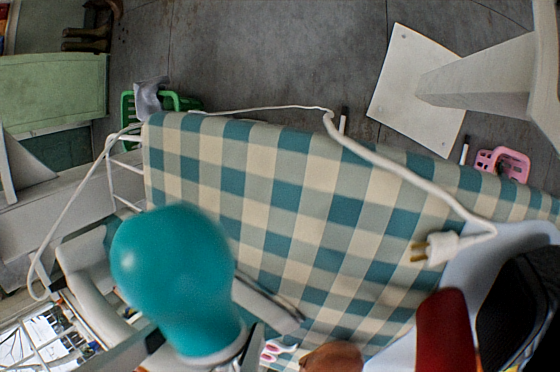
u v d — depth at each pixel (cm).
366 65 81.5
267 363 25.6
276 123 108.7
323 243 17.5
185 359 7.1
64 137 176.4
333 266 17.4
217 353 7.1
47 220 30.1
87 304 16.8
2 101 90.0
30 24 113.1
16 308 104.7
